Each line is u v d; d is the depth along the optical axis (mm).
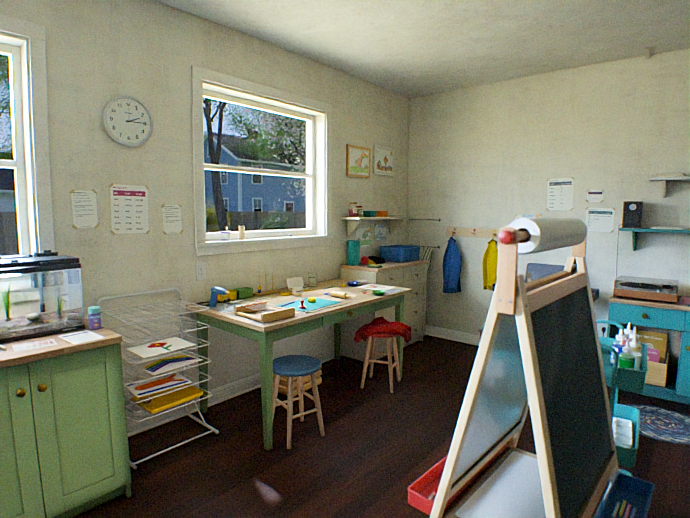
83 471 1760
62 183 2136
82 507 1814
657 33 2763
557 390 1063
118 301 2400
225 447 2382
